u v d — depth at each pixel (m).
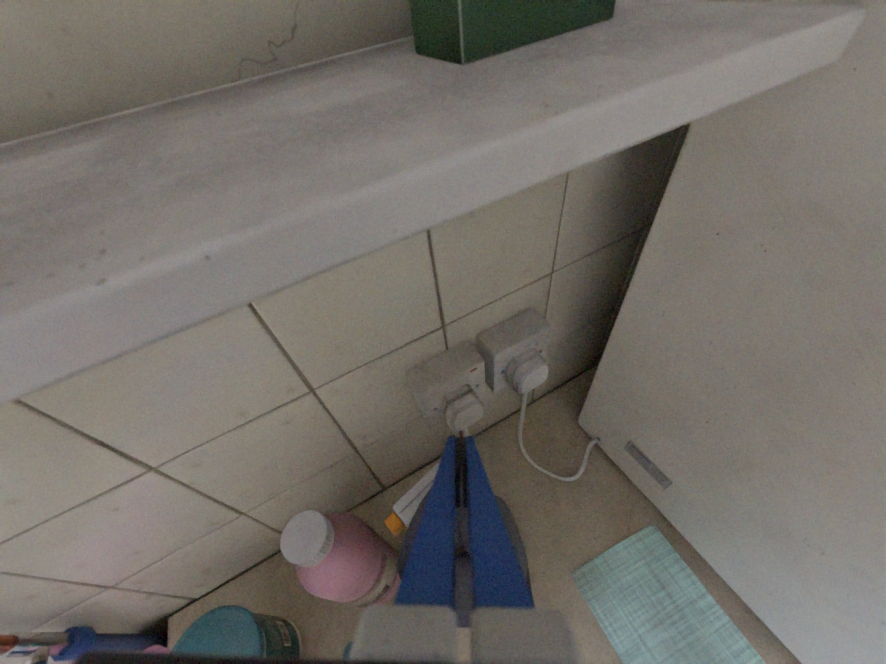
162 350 0.255
